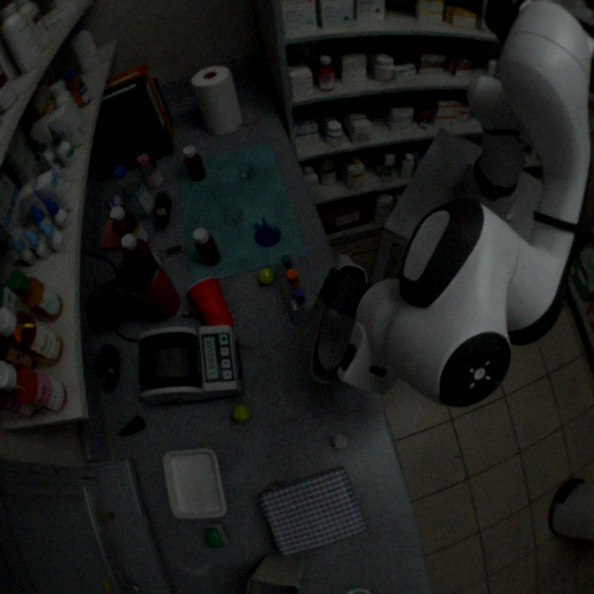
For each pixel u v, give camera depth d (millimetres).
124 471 658
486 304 274
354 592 604
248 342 845
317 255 911
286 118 1104
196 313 866
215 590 633
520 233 880
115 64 964
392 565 634
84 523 611
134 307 898
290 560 643
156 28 891
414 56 1126
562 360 1612
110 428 789
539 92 251
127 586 526
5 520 1421
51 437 584
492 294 277
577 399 1522
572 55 212
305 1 727
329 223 1745
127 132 941
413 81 1058
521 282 298
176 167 1059
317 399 788
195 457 755
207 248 939
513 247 293
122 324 884
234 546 677
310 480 664
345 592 617
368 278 1866
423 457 1531
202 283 822
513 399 1578
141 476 744
